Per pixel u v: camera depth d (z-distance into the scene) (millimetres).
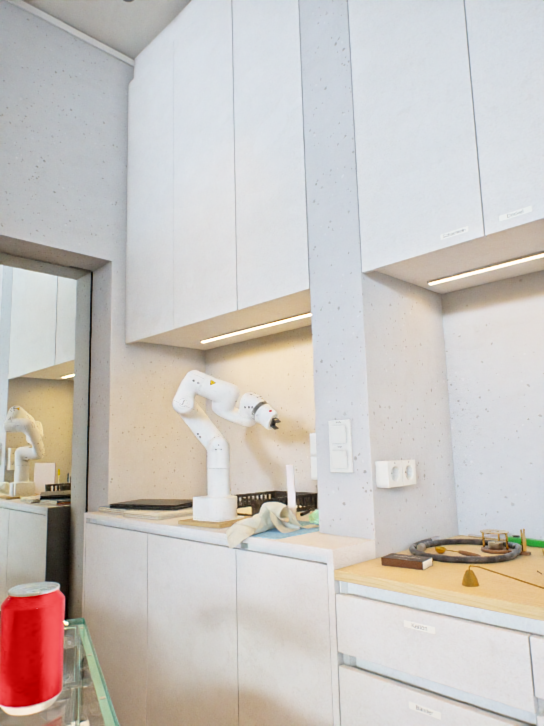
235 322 2244
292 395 2380
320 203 1712
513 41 1303
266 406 1884
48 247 2350
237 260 1986
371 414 1525
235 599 1578
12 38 2332
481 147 1340
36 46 2404
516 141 1278
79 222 2446
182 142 2313
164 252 2348
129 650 1959
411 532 1593
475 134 1357
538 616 992
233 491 2608
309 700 1354
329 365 1631
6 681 573
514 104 1289
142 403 2559
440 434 1781
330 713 1305
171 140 2382
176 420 2681
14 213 2246
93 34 2594
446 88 1423
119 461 2441
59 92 2455
